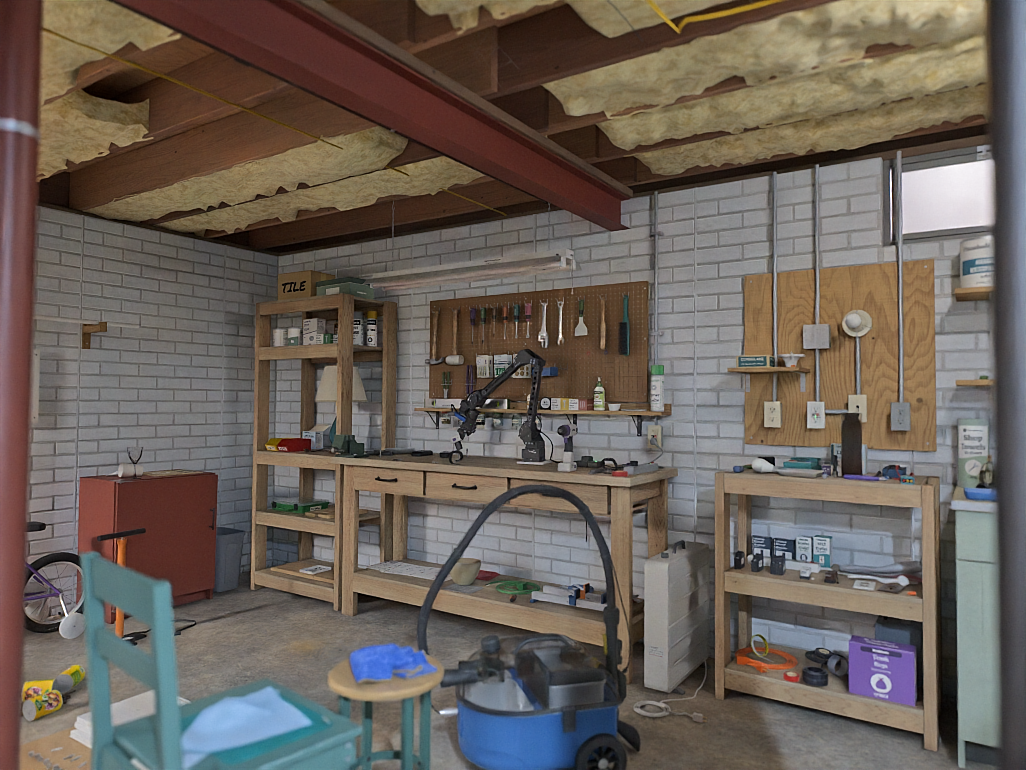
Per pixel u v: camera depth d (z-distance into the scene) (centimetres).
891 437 293.0
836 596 265.1
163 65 281.4
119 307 422.6
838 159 315.3
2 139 132.0
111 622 377.7
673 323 349.1
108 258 418.1
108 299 417.4
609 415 367.2
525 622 331.2
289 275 457.0
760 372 311.7
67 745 244.4
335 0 232.5
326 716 169.4
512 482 335.9
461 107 251.9
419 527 436.1
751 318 326.1
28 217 135.0
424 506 433.8
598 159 318.6
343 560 399.1
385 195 371.4
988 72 83.0
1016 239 45.9
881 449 296.7
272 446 450.3
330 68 203.5
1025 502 45.2
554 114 284.2
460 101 247.1
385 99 222.2
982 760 238.1
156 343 441.3
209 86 270.4
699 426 340.2
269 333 458.6
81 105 271.0
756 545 313.9
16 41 133.5
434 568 404.6
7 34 132.8
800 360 313.7
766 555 311.4
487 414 409.8
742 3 202.7
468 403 387.0
